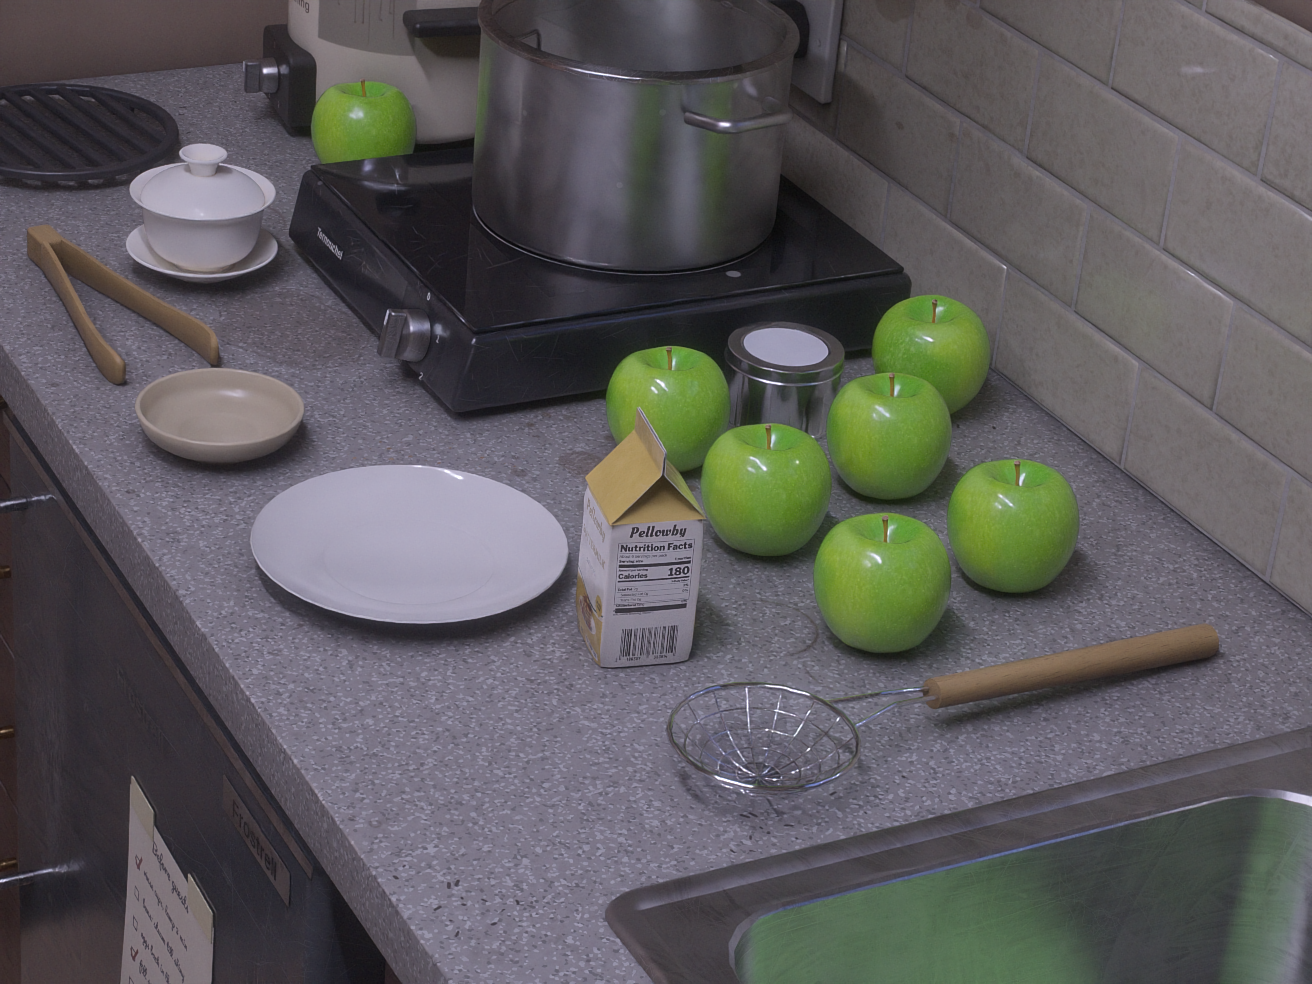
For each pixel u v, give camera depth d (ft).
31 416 6.302
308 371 6.434
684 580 5.420
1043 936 5.187
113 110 7.517
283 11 8.023
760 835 5.048
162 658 5.717
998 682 5.381
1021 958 5.184
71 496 6.122
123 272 6.795
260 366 6.436
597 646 5.456
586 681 5.430
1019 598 5.826
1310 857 5.302
